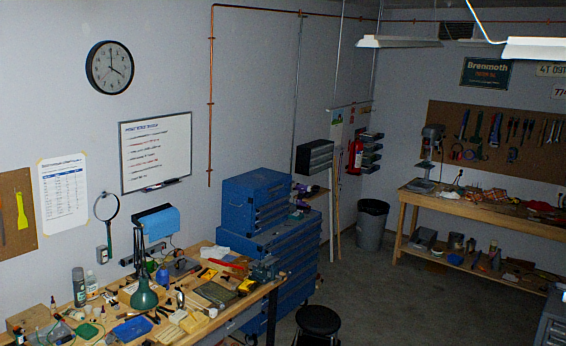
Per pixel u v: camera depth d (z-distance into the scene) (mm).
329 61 4416
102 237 2756
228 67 3302
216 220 3587
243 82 3472
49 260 2509
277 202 3525
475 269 4557
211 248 3240
